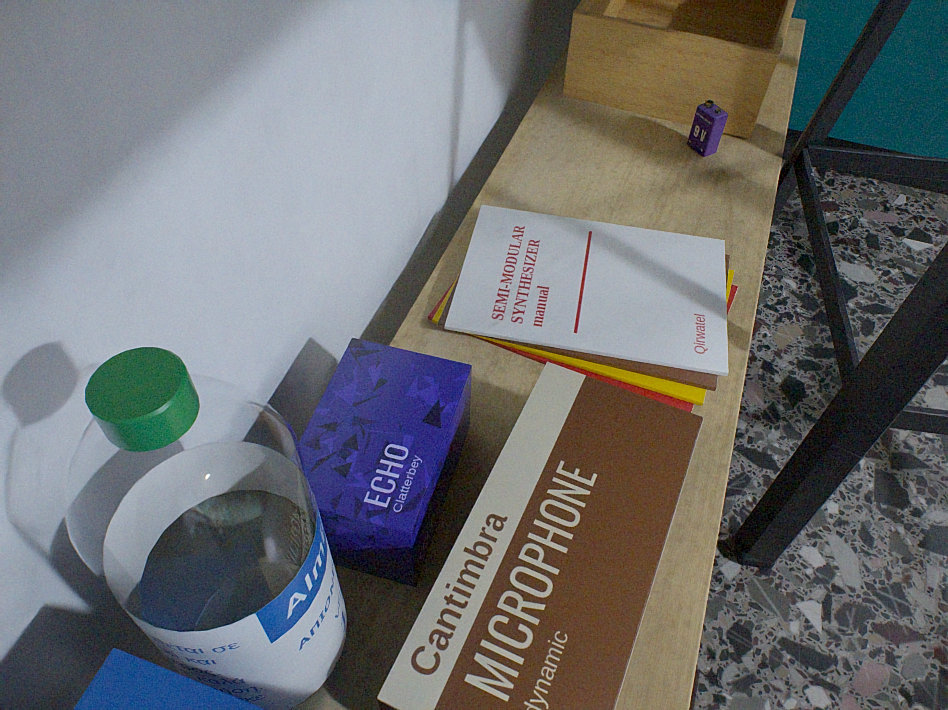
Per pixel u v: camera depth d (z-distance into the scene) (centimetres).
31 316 27.5
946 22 87.3
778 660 62.3
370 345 47.1
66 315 29.1
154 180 31.7
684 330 55.9
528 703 33.6
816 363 83.5
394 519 39.3
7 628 31.0
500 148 85.7
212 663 29.6
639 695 40.5
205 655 28.9
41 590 32.3
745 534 67.0
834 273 61.3
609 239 62.4
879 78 94.3
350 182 50.1
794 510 61.1
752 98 72.1
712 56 70.7
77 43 26.0
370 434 42.8
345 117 46.7
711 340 55.3
